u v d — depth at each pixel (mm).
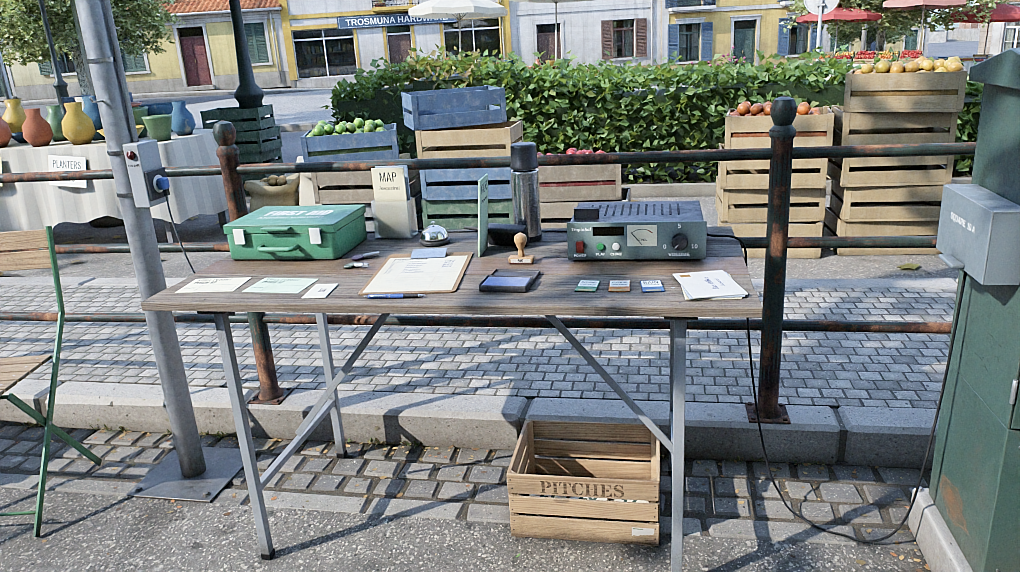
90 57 1997
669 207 1901
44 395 2832
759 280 3555
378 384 2729
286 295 1724
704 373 2653
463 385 2679
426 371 2811
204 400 2681
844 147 2047
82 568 2009
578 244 1811
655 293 1586
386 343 3097
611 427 2197
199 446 2408
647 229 1774
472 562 1946
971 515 1638
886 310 3108
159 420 2720
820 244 2135
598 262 1822
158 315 2232
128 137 2080
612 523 1959
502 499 2207
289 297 1709
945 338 2807
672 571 1775
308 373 2857
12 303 3931
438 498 2241
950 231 1587
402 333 3192
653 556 1925
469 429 2485
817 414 2324
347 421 2566
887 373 2565
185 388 2336
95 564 2023
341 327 3304
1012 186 1453
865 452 2252
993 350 1535
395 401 2588
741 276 1659
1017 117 1432
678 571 1771
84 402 2766
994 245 1403
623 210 1901
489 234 2008
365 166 2317
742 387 2534
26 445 2691
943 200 1626
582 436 2224
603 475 2254
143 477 2442
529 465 2273
